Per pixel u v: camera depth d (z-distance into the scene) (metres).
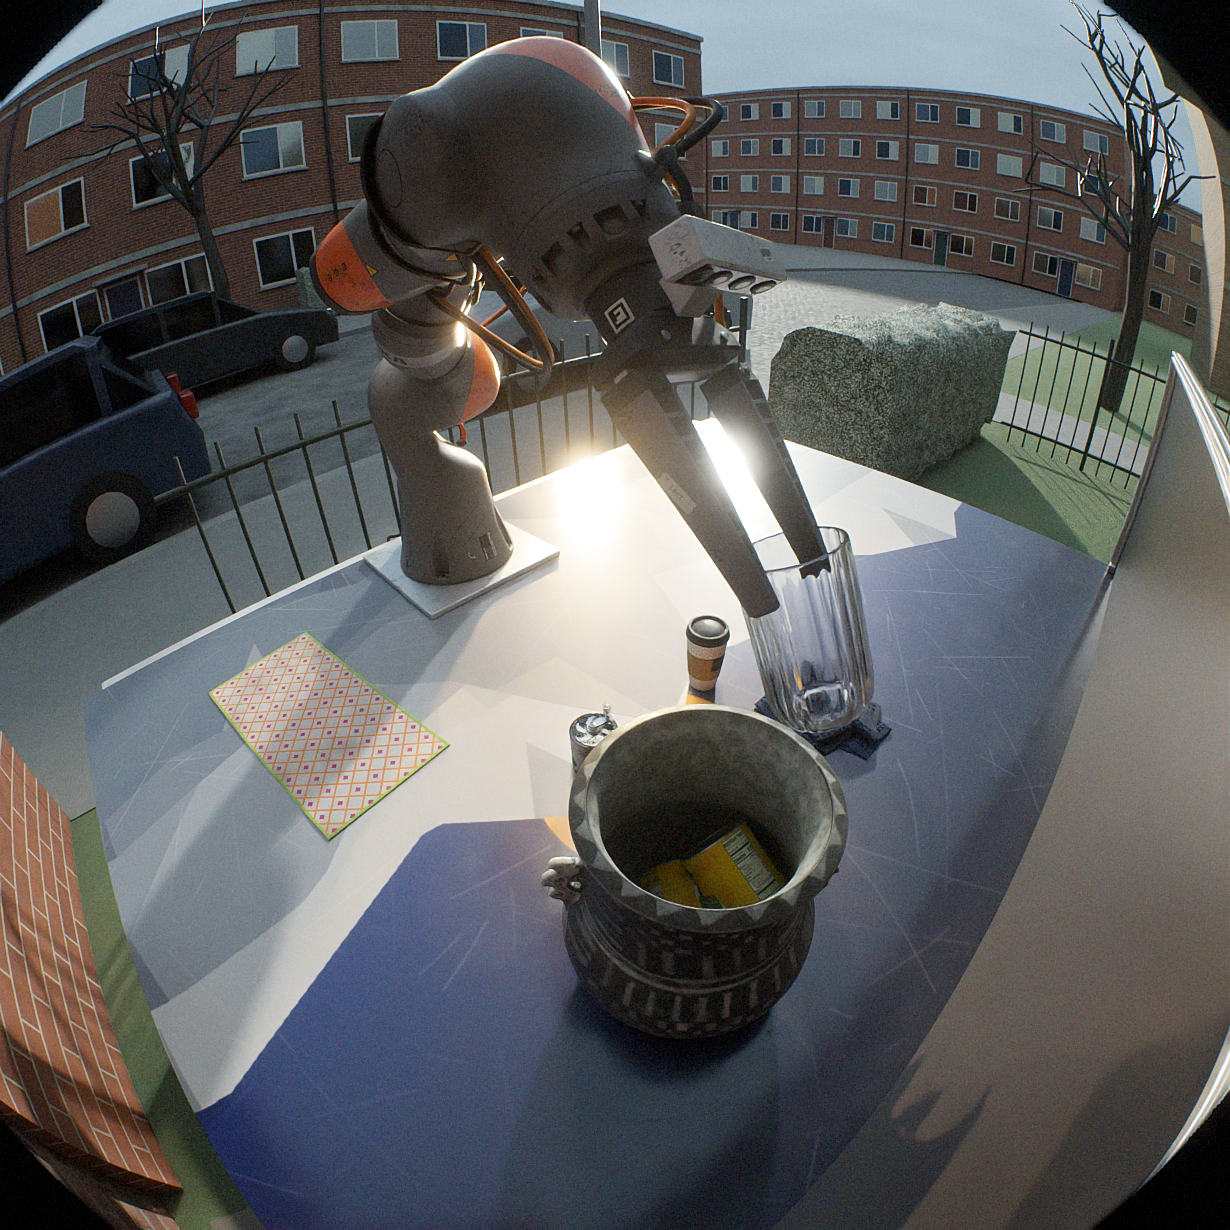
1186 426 0.611
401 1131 0.425
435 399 0.978
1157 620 0.473
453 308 0.685
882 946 0.567
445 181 0.265
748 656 0.975
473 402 1.009
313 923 0.610
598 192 0.265
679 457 0.276
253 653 1.022
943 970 0.531
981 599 1.076
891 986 0.528
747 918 0.348
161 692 0.935
